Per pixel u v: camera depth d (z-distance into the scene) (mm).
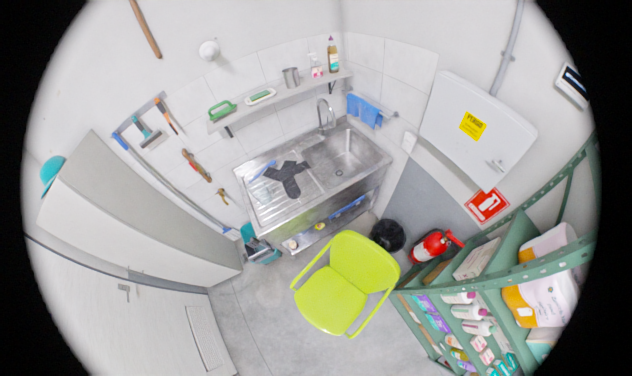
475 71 351
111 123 492
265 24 611
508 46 186
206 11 436
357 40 750
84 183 344
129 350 365
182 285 1227
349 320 978
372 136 1172
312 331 1231
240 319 1343
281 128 1144
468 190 620
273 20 610
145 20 306
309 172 1120
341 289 1134
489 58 276
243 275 1612
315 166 1439
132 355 358
